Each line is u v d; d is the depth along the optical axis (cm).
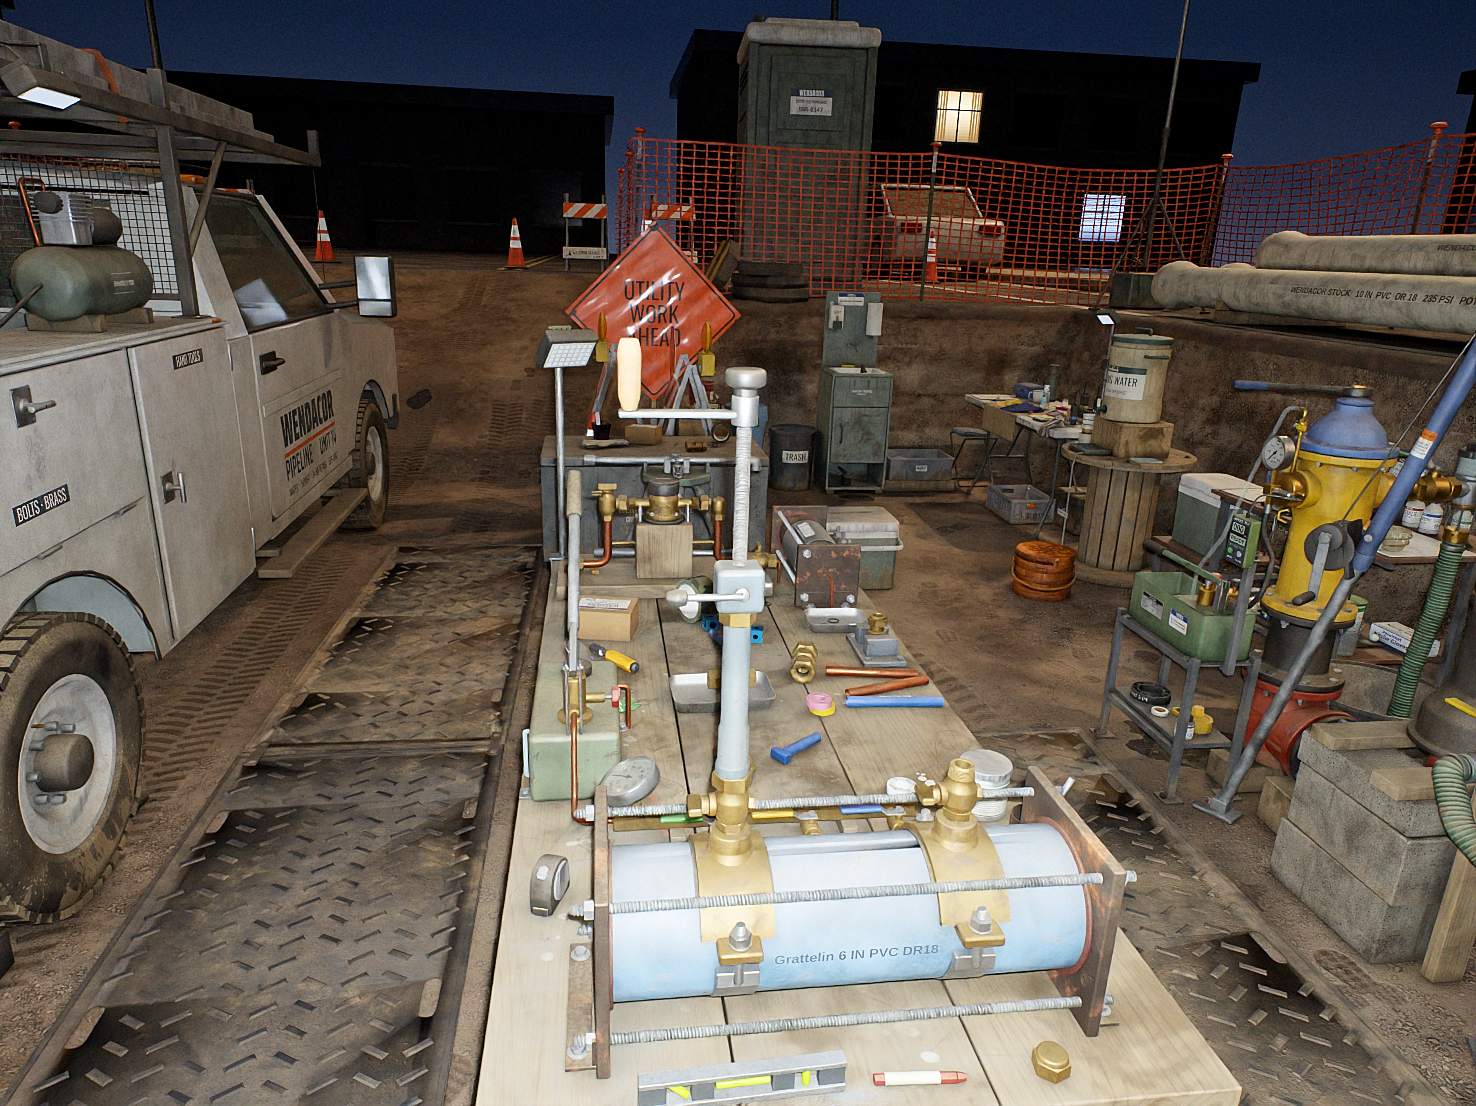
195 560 318.7
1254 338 587.7
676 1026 114.8
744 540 101.5
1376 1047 225.9
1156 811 318.4
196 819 297.1
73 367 246.9
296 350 437.7
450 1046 216.8
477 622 456.3
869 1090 107.0
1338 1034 229.2
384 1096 204.2
